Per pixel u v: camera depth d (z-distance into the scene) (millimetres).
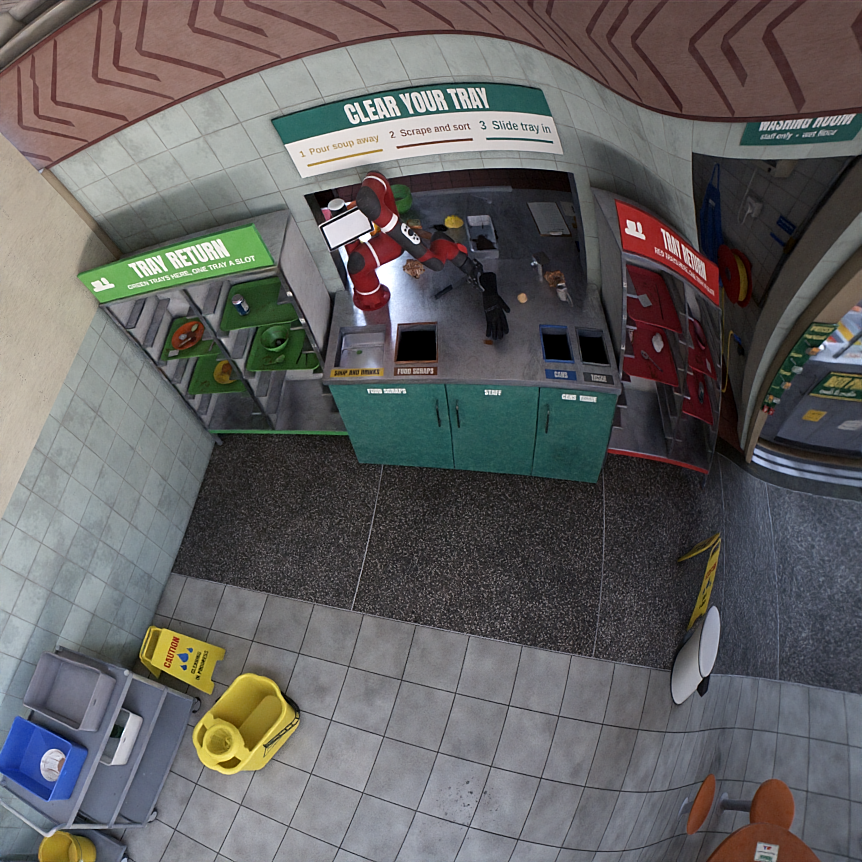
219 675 2844
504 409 1644
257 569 2975
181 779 2692
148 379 3077
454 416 1890
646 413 1195
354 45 1091
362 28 988
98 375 2797
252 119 1661
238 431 3288
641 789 695
